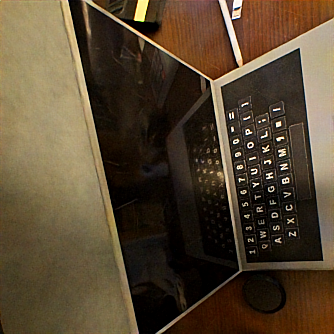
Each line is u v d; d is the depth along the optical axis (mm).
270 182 287
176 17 326
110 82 173
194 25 315
